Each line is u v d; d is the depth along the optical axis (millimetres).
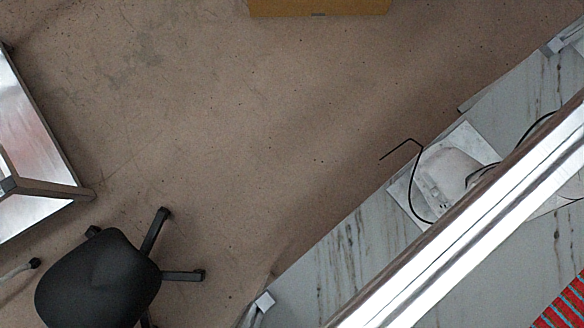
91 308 1314
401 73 1939
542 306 1114
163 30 1949
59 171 1700
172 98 1905
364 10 1929
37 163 1703
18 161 1703
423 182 1136
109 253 1335
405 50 1955
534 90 1195
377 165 1879
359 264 1121
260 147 1882
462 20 1980
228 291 1795
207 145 1879
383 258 1124
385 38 1961
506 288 1119
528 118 1183
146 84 1912
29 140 1715
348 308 367
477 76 1944
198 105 1903
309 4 1861
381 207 1142
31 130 1721
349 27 1966
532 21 1985
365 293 369
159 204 1840
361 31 1964
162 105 1900
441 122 1911
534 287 1120
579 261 1131
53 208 1679
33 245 1807
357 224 1135
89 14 1953
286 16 1965
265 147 1882
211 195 1849
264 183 1860
